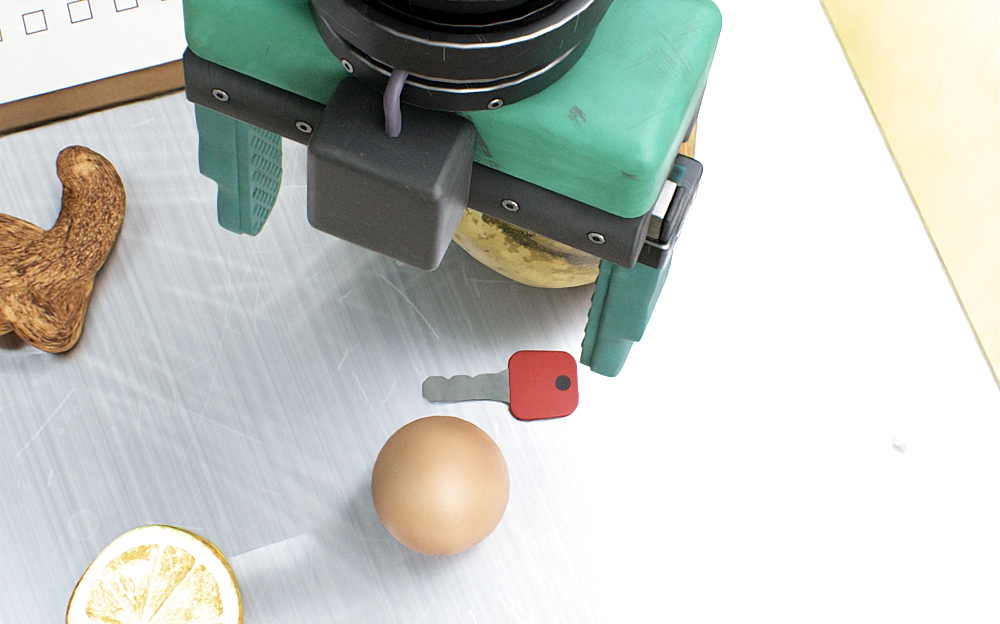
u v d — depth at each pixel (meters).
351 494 0.781
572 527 0.777
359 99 0.519
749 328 0.788
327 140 0.513
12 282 0.771
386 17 0.483
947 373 0.783
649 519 0.777
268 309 0.795
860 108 0.802
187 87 0.556
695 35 0.523
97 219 0.783
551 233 0.548
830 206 0.796
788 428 0.781
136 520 0.782
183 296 0.796
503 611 0.772
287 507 0.781
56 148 0.808
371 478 0.782
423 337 0.791
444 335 0.791
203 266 0.798
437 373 0.788
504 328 0.791
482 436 0.743
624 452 0.781
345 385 0.789
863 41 1.688
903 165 1.669
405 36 0.482
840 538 0.774
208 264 0.798
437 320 0.792
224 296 0.796
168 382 0.791
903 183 0.797
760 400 0.783
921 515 0.774
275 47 0.525
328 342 0.792
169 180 0.805
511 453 0.782
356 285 0.795
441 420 0.742
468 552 0.776
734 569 0.773
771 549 0.773
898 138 1.673
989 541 0.772
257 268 0.798
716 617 0.770
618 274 0.577
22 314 0.771
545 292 0.793
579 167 0.519
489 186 0.541
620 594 0.772
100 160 0.782
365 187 0.517
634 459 0.781
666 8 0.526
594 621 0.770
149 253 0.800
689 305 0.791
